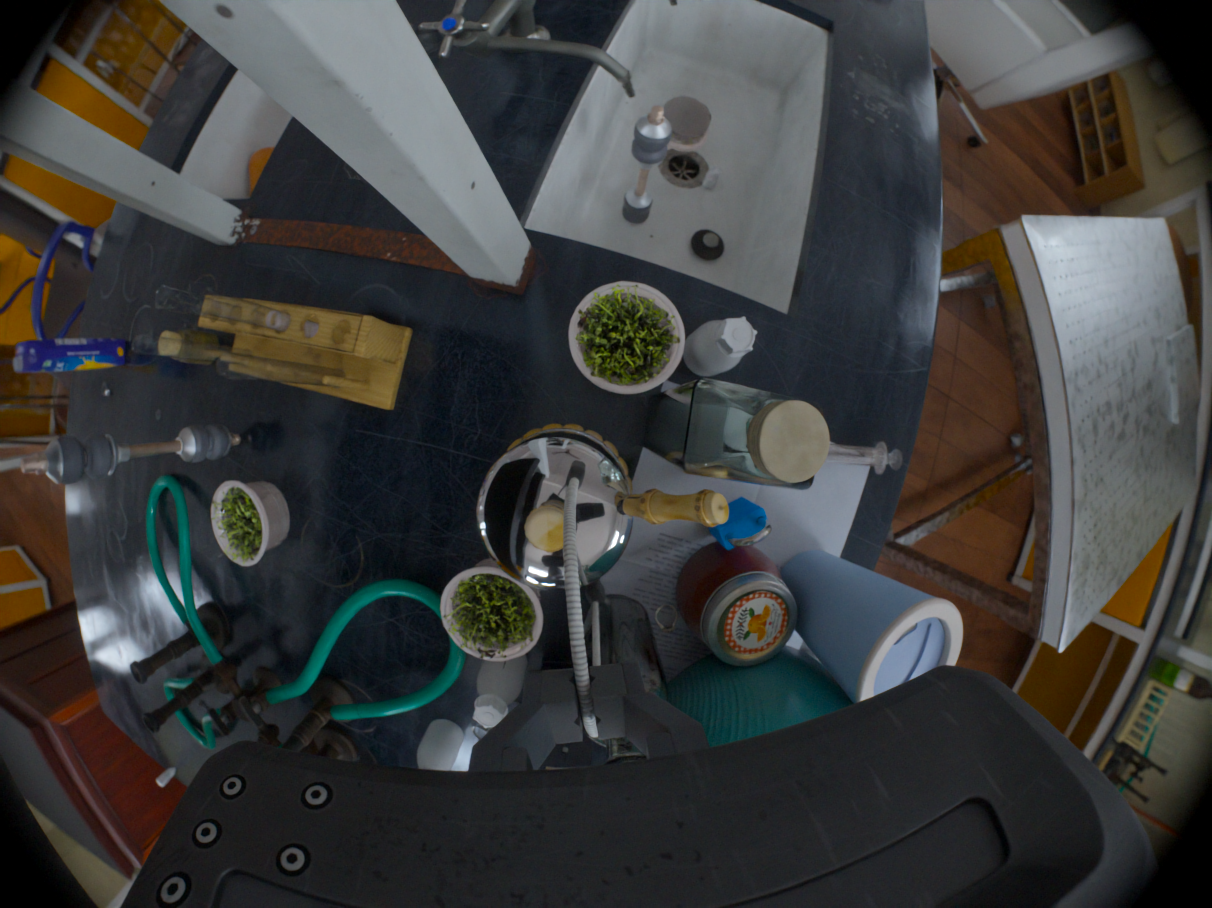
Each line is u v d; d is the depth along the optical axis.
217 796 0.052
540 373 0.350
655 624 0.372
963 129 1.028
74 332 0.565
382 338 0.300
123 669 0.391
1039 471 0.469
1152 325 0.354
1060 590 0.429
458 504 0.360
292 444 0.354
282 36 0.054
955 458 1.179
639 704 0.103
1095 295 0.353
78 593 0.377
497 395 0.351
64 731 0.328
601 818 0.062
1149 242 0.332
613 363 0.315
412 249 0.333
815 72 0.358
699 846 0.053
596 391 0.352
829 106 0.319
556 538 0.234
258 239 0.327
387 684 0.380
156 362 0.341
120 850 0.327
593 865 0.052
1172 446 0.382
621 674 0.117
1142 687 0.438
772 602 0.287
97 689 0.401
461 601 0.329
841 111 0.319
